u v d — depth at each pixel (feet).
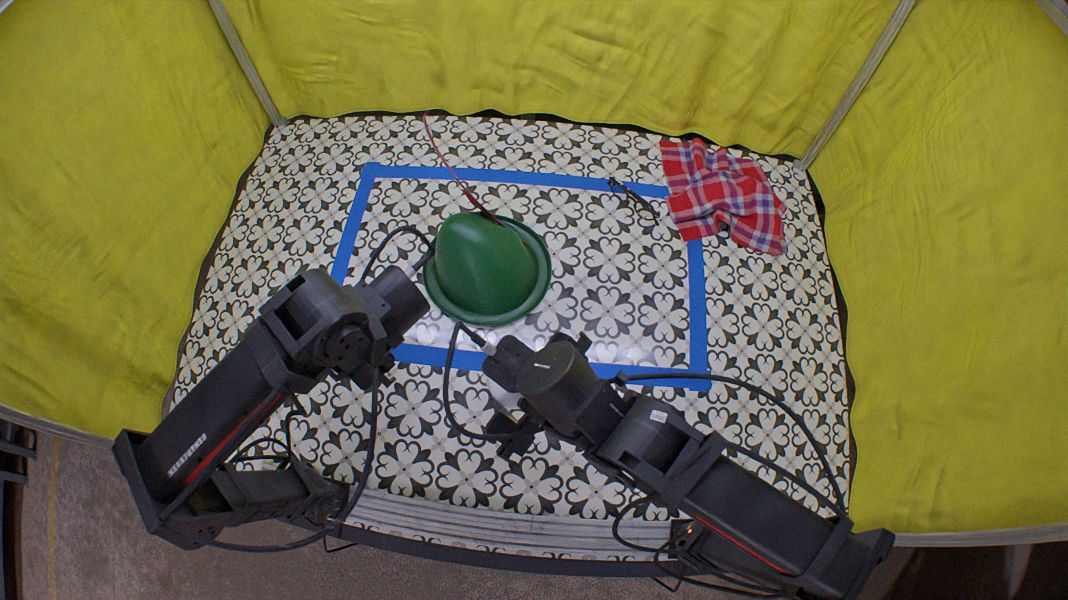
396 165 3.121
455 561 2.119
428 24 2.551
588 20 2.409
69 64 1.154
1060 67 0.573
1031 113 0.842
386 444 2.361
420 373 2.524
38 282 1.254
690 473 1.003
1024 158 0.963
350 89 3.136
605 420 1.227
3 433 3.531
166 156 2.180
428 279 2.743
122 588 3.459
